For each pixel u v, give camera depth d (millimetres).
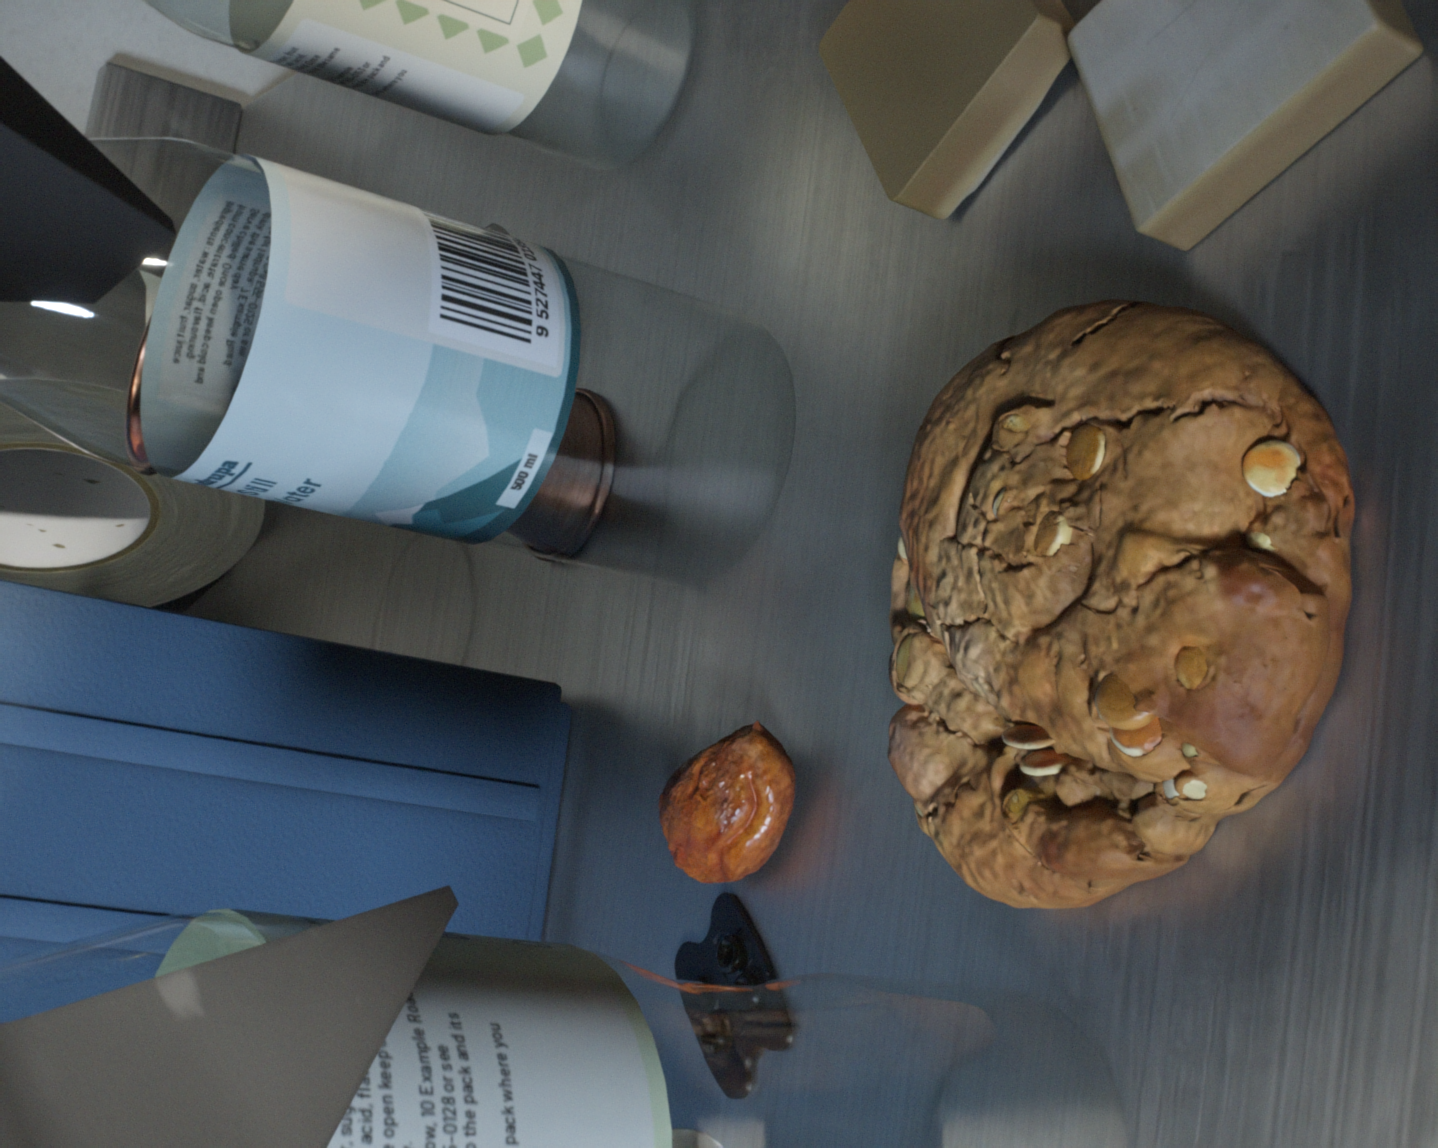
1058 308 379
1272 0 329
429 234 394
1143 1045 328
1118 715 310
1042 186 389
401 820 462
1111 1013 335
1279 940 310
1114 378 327
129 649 425
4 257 148
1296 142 332
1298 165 336
